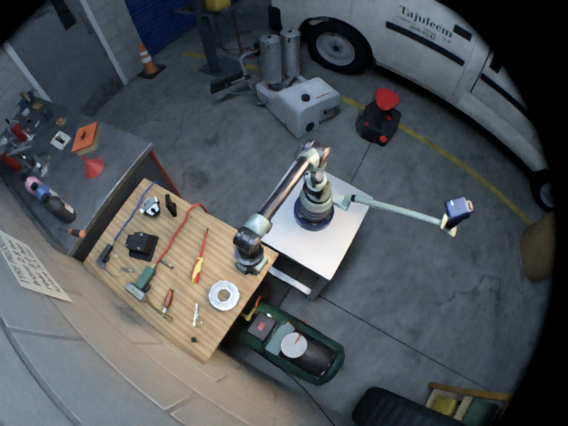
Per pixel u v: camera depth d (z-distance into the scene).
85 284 0.912
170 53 2.924
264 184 2.105
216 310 1.043
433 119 2.184
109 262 1.158
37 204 1.215
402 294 1.717
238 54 2.711
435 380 1.463
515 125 1.382
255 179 2.128
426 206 1.902
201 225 1.165
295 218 1.226
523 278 1.545
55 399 0.251
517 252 1.635
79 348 0.445
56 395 0.261
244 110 2.389
